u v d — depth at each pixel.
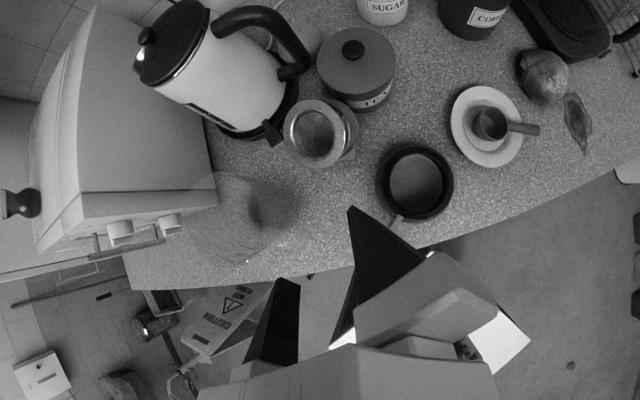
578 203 0.783
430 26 0.305
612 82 0.176
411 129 0.325
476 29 0.249
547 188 0.249
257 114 0.337
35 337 0.718
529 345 0.850
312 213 0.377
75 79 0.199
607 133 0.192
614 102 0.179
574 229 0.791
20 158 0.323
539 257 0.882
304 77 0.379
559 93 0.201
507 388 0.862
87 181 0.191
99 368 1.038
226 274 0.435
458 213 0.303
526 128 0.233
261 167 0.406
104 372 1.056
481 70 0.282
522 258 0.924
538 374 0.786
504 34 0.260
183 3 0.194
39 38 0.232
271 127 0.354
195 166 0.382
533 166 0.258
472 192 0.296
